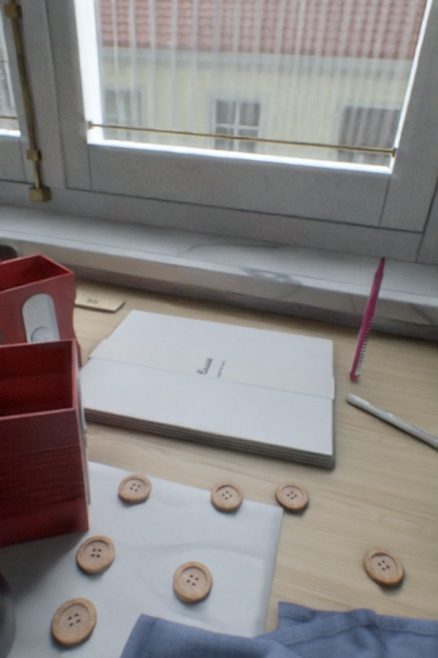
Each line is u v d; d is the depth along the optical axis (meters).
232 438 0.385
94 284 0.666
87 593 0.274
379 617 0.269
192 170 0.697
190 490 0.345
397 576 0.289
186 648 0.234
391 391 0.471
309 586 0.285
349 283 0.593
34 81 0.692
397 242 0.666
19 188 0.810
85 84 0.692
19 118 0.740
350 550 0.308
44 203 0.809
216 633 0.242
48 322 0.426
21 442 0.256
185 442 0.391
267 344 0.518
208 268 0.612
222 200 0.706
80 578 0.282
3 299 0.386
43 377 0.326
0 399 0.320
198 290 0.648
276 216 0.700
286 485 0.349
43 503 0.289
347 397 0.448
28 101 0.715
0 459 0.261
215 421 0.399
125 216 0.775
